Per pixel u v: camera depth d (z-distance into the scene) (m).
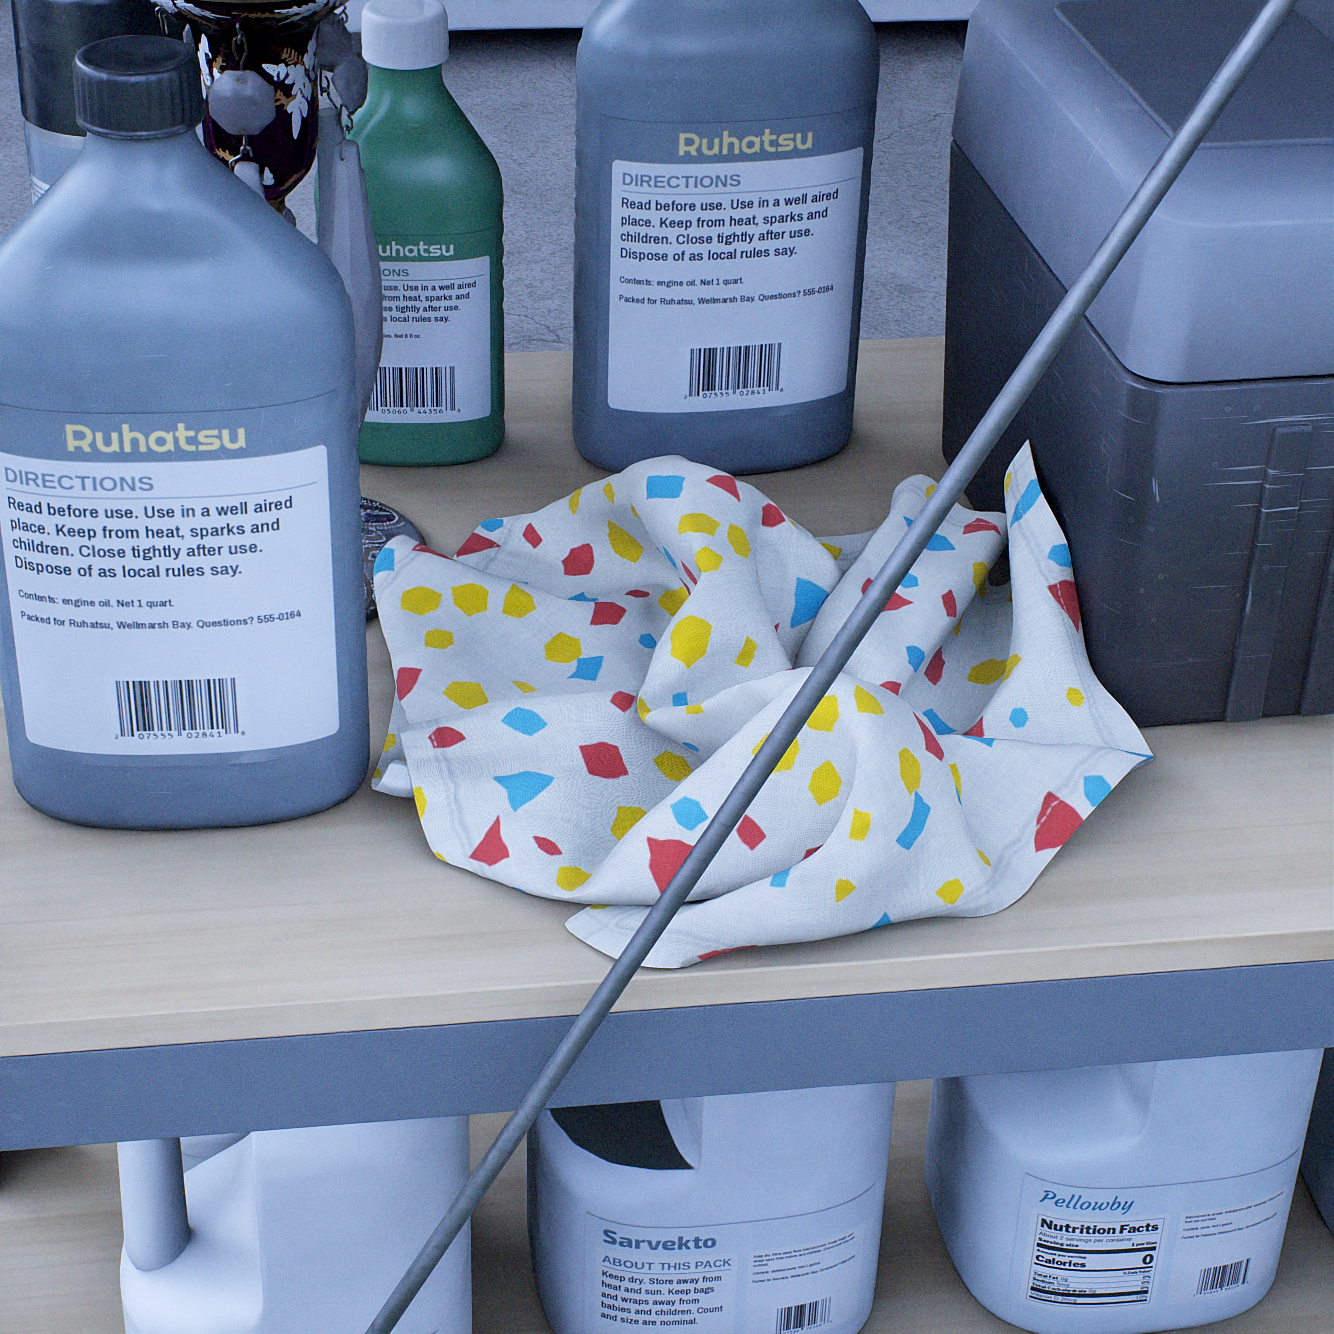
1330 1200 1.190
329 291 0.693
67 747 0.743
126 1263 1.006
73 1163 1.215
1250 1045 0.760
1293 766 0.809
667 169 0.885
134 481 0.697
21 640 0.728
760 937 0.710
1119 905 0.746
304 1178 0.931
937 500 0.626
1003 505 0.897
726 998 0.721
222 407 0.688
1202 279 0.734
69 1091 0.704
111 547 0.707
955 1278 1.170
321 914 0.732
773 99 0.878
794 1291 1.091
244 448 0.696
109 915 0.729
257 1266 0.977
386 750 0.798
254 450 0.697
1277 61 0.816
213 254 0.675
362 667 0.758
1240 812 0.787
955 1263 1.165
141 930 0.723
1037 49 0.833
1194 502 0.775
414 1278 0.738
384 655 0.847
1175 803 0.790
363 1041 0.710
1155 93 0.788
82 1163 1.215
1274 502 0.775
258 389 0.688
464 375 0.936
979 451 0.620
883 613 0.825
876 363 1.042
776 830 0.719
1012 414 0.617
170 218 0.668
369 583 0.873
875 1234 1.109
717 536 0.806
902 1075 0.746
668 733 0.762
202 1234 1.003
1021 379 0.612
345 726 0.757
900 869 0.714
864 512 0.938
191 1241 1.001
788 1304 1.095
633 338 0.920
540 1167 1.100
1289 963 0.745
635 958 0.687
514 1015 0.713
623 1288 1.080
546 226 2.469
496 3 2.796
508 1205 1.200
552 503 0.908
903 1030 0.737
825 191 0.903
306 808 0.764
